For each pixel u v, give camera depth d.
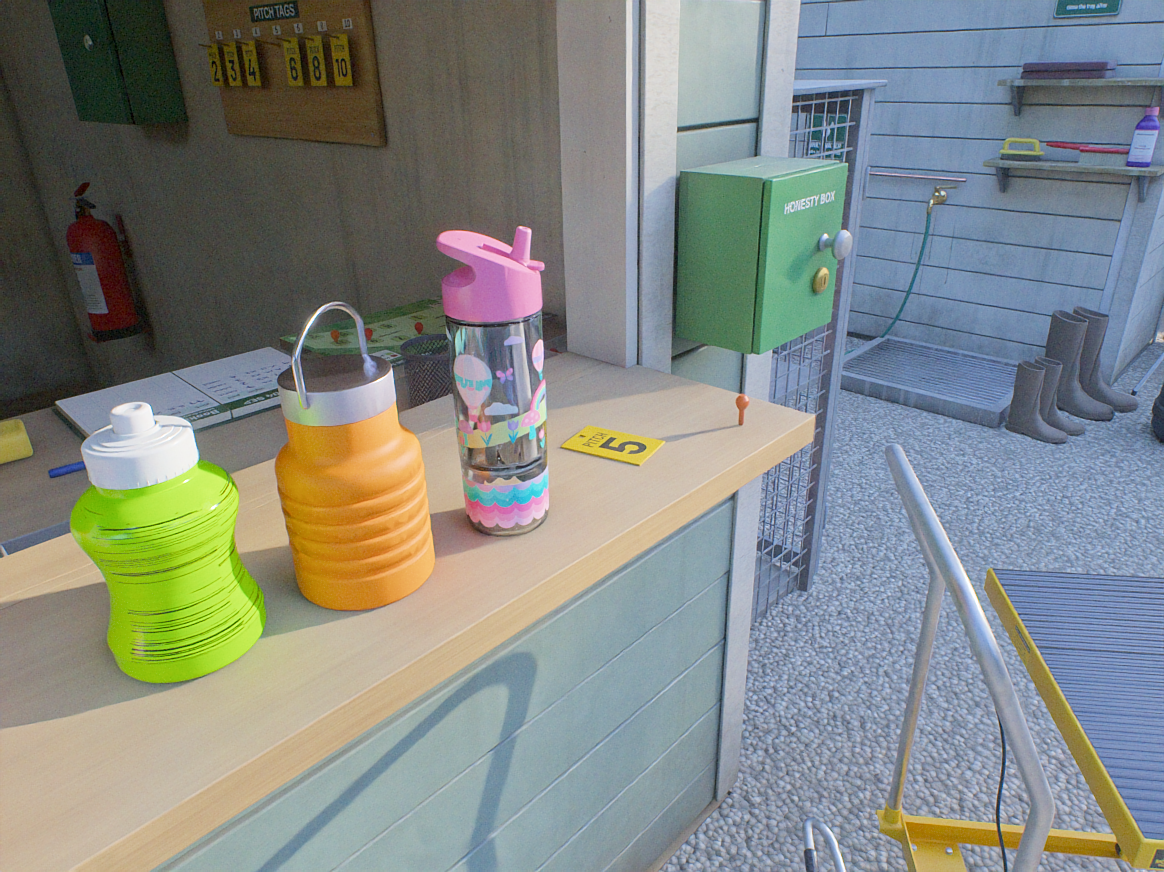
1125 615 1.064
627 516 0.660
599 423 0.829
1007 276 3.505
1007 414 3.131
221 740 0.452
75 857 0.387
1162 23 2.870
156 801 0.415
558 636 1.025
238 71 1.742
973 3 3.251
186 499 0.464
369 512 0.524
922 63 3.453
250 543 0.638
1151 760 0.848
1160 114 2.953
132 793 0.420
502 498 0.614
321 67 1.521
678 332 1.008
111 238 2.628
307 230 1.842
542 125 1.237
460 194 1.425
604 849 1.277
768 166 0.939
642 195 0.899
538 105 1.229
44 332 3.404
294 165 1.789
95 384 3.577
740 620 1.386
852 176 1.722
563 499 0.688
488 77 1.284
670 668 1.271
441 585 0.580
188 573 0.475
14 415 3.402
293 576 0.595
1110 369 3.325
